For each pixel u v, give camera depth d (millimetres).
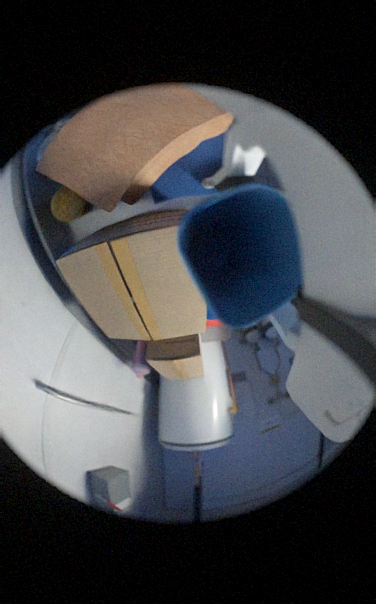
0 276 114
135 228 189
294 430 598
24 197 113
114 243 162
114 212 302
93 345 486
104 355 546
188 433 544
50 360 259
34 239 213
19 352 158
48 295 293
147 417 791
